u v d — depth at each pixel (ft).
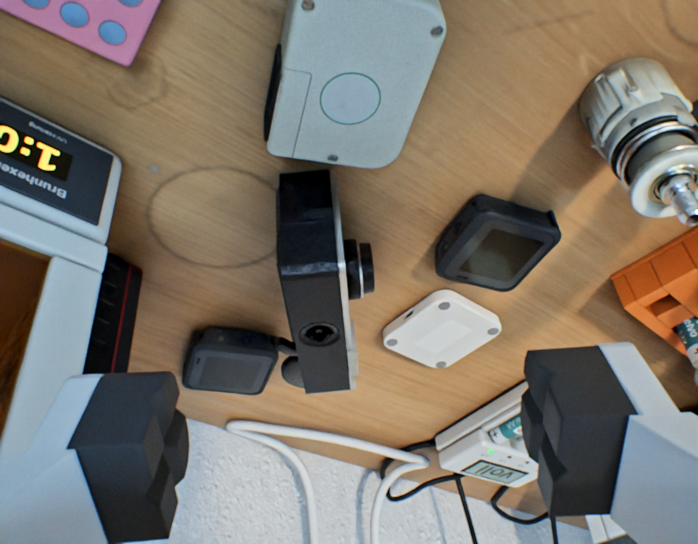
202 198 1.124
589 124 1.006
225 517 1.621
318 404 1.690
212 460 1.685
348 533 1.845
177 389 0.326
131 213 1.136
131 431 0.276
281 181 1.057
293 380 1.174
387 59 0.853
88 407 0.290
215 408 1.662
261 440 1.737
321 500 1.846
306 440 1.836
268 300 1.350
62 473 0.265
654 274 1.308
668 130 0.896
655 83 0.939
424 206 1.183
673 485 0.257
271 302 1.356
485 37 0.938
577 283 1.394
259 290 1.323
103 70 0.927
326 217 1.002
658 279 1.298
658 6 0.924
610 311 1.483
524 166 1.130
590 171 1.152
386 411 1.748
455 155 1.099
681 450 0.249
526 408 0.328
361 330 1.458
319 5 0.790
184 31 0.893
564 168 1.141
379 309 1.405
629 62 0.976
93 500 0.284
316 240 0.974
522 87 1.007
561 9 0.915
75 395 0.298
